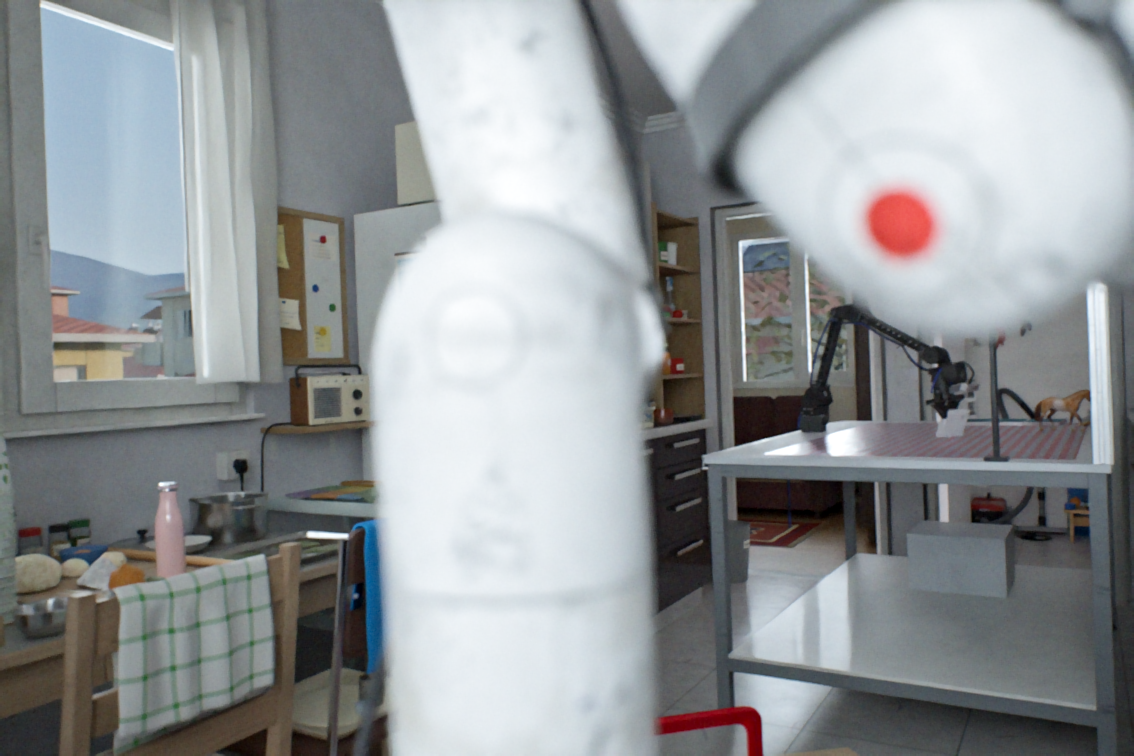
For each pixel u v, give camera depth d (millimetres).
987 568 3447
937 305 200
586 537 240
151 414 2455
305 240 2913
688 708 3040
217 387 2620
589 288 246
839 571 3946
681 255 5082
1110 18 186
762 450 3022
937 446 2932
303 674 2860
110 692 1266
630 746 250
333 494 2609
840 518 6611
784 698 3099
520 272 236
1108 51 186
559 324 236
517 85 368
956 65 179
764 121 209
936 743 2692
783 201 217
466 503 237
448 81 375
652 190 5205
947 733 2761
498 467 235
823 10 181
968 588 3484
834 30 181
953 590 3512
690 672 3397
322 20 3023
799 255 7495
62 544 2098
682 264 5080
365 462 3059
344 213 3085
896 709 2965
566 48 373
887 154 191
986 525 3708
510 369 233
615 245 360
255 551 2145
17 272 2142
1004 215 184
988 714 2896
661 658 3573
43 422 2200
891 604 3384
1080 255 188
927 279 198
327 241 2997
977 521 5799
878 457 2674
